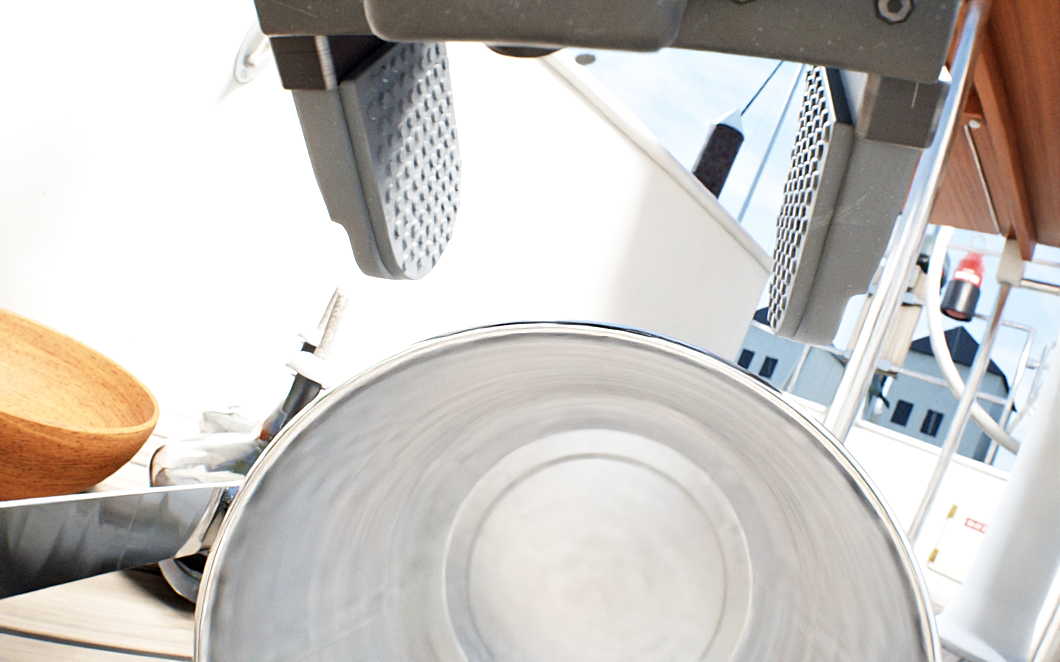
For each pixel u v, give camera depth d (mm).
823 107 93
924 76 70
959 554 1700
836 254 98
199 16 418
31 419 167
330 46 96
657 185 760
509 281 658
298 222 508
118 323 435
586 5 55
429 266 143
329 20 85
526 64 607
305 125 107
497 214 629
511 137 618
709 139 6752
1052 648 340
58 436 174
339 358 560
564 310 715
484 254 631
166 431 365
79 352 260
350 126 106
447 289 614
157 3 396
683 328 856
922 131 80
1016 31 609
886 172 87
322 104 103
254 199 481
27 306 389
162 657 176
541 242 672
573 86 649
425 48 122
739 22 72
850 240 96
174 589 215
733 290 908
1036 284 991
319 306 537
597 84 656
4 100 349
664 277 807
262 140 473
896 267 517
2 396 234
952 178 964
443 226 145
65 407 250
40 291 393
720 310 900
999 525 950
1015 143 779
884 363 2476
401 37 62
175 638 188
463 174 595
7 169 361
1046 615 1477
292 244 509
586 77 643
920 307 2481
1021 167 823
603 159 698
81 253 407
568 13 56
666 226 787
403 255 129
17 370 243
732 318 923
